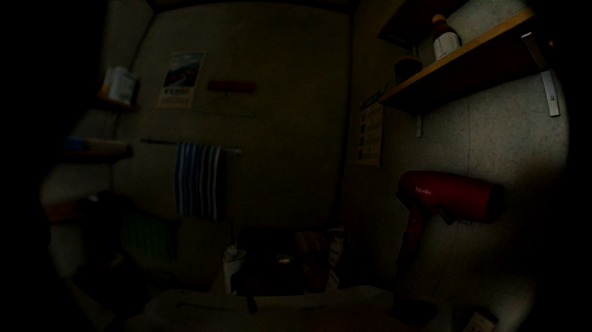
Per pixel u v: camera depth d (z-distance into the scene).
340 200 0.933
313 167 0.954
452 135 0.269
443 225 0.261
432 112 0.330
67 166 0.388
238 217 0.912
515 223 0.113
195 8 0.852
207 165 0.814
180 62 0.855
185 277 0.867
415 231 0.269
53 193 0.269
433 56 0.308
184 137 0.874
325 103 0.959
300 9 0.938
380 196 0.535
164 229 0.761
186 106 0.869
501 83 0.144
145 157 0.840
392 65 0.509
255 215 0.922
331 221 0.967
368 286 0.128
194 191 0.809
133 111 0.820
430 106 0.329
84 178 0.529
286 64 0.933
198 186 0.794
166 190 0.860
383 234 0.473
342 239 0.610
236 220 0.911
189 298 0.092
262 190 0.926
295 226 0.946
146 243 0.745
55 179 0.292
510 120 0.137
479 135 0.202
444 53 0.205
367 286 0.129
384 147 0.551
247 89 0.896
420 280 0.273
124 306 0.491
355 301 0.086
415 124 0.395
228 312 0.087
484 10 0.128
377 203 0.547
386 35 0.372
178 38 0.848
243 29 0.901
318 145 0.956
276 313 0.050
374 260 0.484
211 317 0.071
